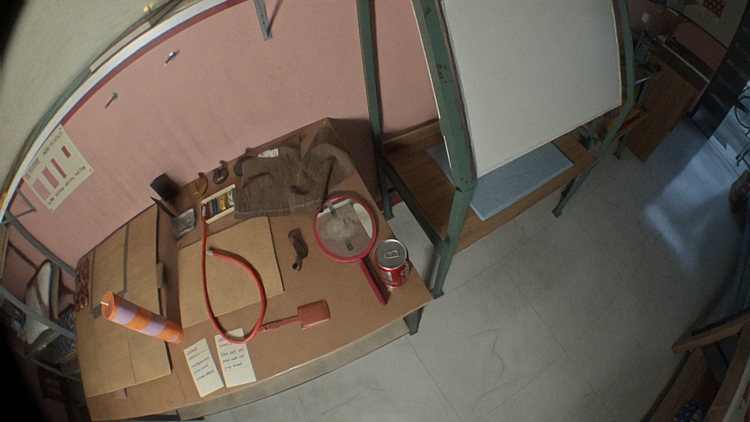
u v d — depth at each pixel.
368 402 0.980
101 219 0.507
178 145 0.616
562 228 1.530
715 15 1.427
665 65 1.346
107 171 0.458
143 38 0.216
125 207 0.575
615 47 0.770
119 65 0.332
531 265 1.395
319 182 0.709
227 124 0.692
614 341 1.120
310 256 0.613
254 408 0.880
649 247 1.448
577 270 1.373
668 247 1.442
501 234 1.502
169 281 0.524
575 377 1.031
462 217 0.673
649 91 1.588
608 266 1.382
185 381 0.382
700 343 0.822
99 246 0.514
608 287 1.306
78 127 0.303
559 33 0.616
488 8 0.499
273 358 0.465
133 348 0.370
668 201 1.681
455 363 1.105
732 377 0.394
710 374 0.732
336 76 0.808
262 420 0.851
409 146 1.145
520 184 1.045
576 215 1.586
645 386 0.933
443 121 0.519
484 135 0.606
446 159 1.105
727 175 1.958
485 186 1.033
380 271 0.509
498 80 0.574
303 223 0.663
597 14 0.672
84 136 0.335
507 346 1.149
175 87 0.501
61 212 0.333
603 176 1.790
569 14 0.613
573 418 0.903
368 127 1.052
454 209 0.652
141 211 0.637
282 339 0.493
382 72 0.893
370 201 0.709
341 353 0.943
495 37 0.532
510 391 1.018
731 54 1.498
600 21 0.688
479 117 0.583
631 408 0.873
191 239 0.607
